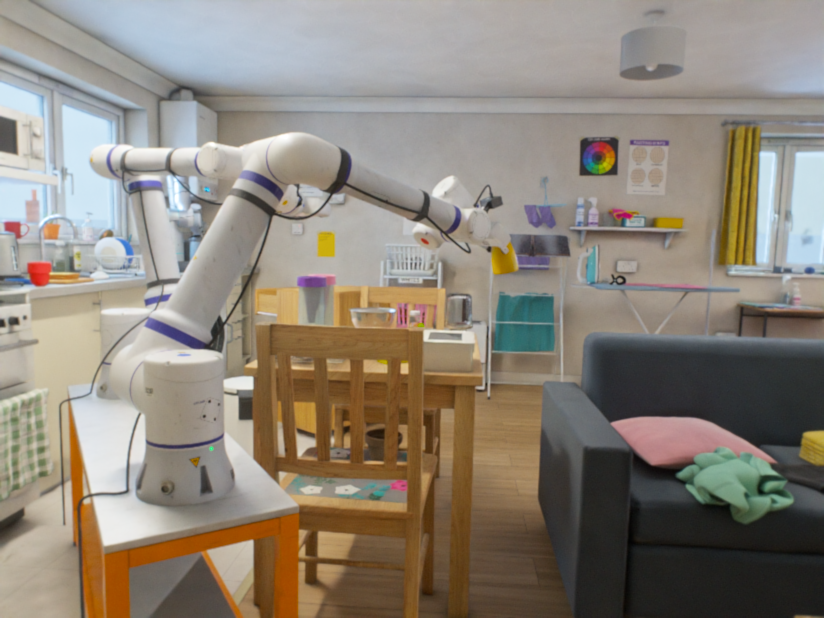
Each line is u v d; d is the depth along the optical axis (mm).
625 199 4893
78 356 2808
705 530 1687
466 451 1797
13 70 3346
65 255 3558
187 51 3844
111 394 2018
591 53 3693
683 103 4745
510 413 4205
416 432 1487
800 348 2218
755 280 4877
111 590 1067
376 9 3089
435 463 1893
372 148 5013
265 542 1578
